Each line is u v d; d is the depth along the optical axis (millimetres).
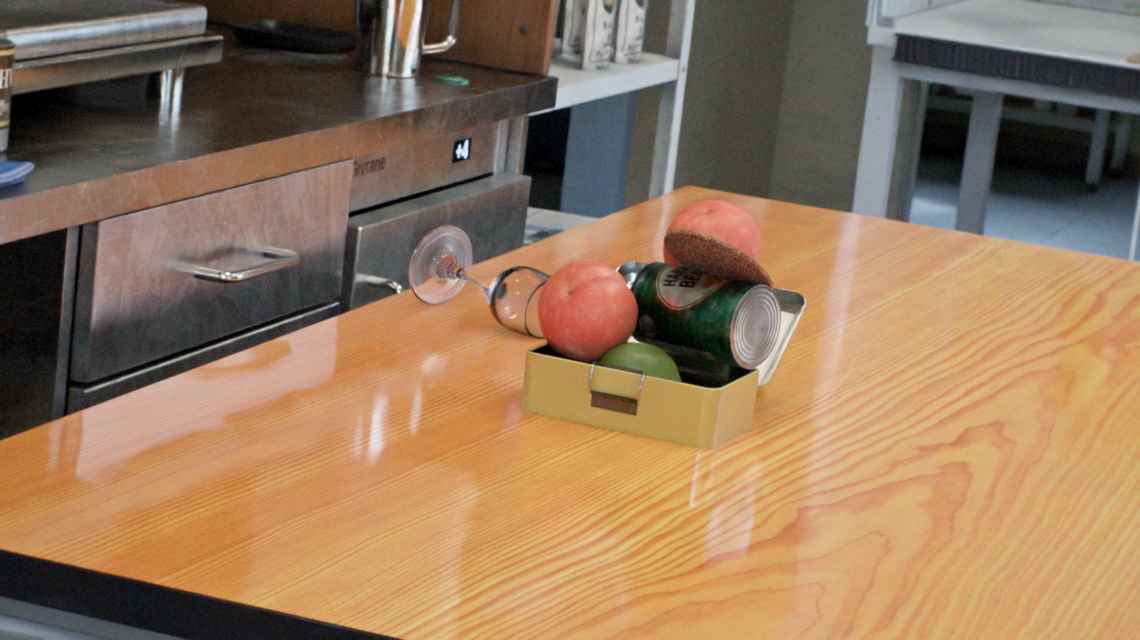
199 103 2937
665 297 2540
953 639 2020
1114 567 2245
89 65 2731
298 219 2880
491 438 2410
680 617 1998
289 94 3067
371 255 3056
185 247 2666
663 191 4660
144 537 2035
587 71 4353
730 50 6318
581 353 2517
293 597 1944
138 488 2151
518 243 3452
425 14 3287
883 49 4954
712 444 2462
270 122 2870
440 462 2318
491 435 2419
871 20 4943
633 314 2522
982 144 5787
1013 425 2671
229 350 2788
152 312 2628
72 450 2230
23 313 2526
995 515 2355
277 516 2122
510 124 3460
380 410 2458
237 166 2707
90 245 2518
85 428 2296
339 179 2953
